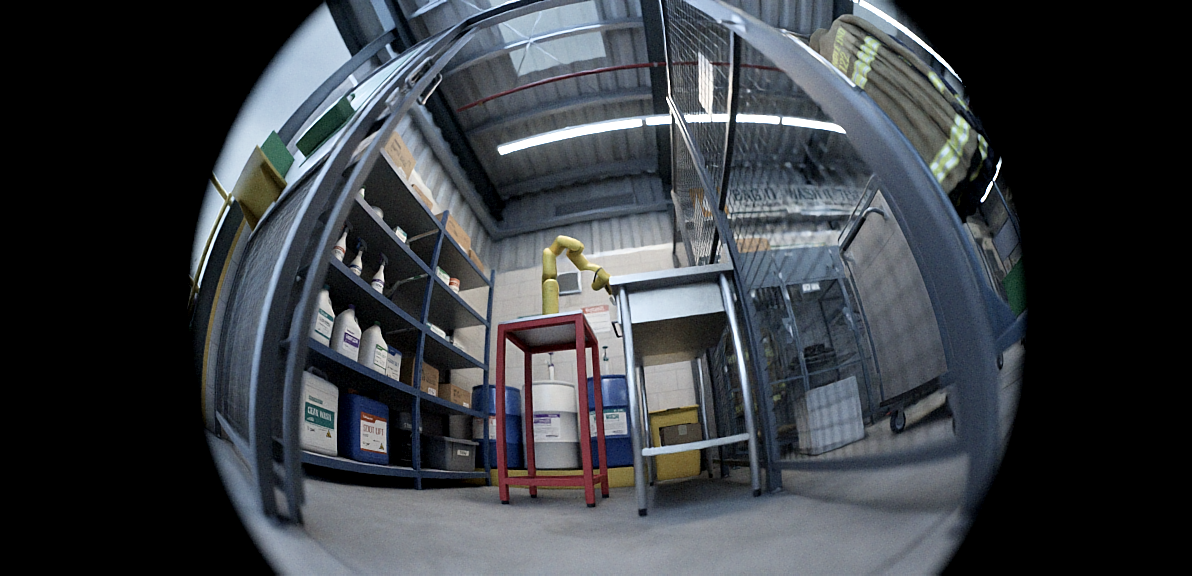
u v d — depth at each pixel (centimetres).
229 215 50.6
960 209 47.1
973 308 15.6
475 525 79.2
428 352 224.4
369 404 131.0
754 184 418.5
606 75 303.7
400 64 79.7
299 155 78.3
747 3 190.6
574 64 286.2
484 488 205.1
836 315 282.4
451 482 224.7
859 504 42.7
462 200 358.5
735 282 128.0
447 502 116.9
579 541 68.3
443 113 286.1
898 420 103.6
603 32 245.7
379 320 169.0
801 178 410.5
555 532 78.7
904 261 94.0
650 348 161.4
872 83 55.6
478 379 327.6
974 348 15.3
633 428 111.0
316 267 42.3
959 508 11.5
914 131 47.2
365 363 133.0
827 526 39.8
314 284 41.8
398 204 182.0
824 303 316.3
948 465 27.7
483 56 239.0
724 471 184.9
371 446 123.8
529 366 198.8
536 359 345.5
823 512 49.3
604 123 294.5
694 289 132.9
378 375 133.8
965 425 15.6
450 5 172.4
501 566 45.0
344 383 144.5
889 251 104.7
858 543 25.9
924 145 45.2
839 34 55.1
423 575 31.7
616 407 255.3
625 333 125.1
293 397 32.7
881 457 35.7
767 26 45.5
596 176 432.2
